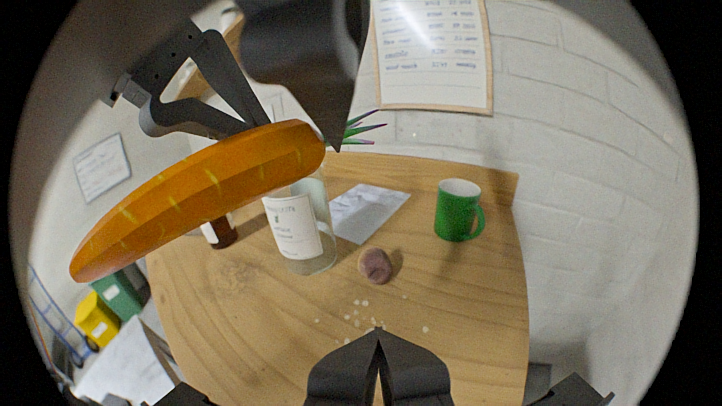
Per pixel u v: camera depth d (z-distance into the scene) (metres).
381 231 0.383
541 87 0.252
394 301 0.242
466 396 0.115
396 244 0.345
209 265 0.318
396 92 0.447
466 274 0.262
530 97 0.281
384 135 0.536
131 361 0.134
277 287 0.275
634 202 0.143
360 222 0.416
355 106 0.536
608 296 0.244
